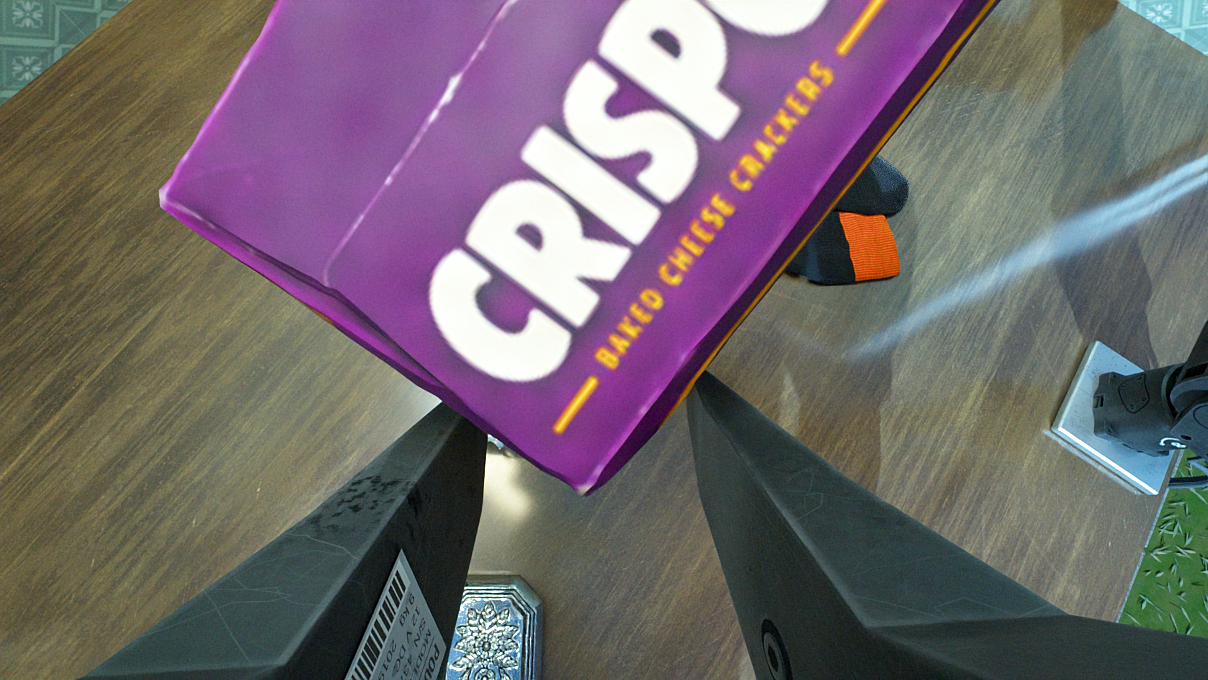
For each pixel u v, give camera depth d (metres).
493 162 0.066
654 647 0.419
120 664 0.050
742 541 0.078
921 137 0.554
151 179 0.470
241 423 0.430
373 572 0.063
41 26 0.465
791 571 0.063
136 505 0.410
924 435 0.480
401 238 0.068
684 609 0.428
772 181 0.066
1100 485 0.484
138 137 0.478
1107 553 0.470
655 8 0.064
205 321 0.446
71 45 0.490
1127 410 0.460
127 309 0.442
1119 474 0.484
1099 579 0.464
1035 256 0.533
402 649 0.069
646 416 0.071
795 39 0.064
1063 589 0.459
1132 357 0.517
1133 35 0.613
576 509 0.438
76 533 0.402
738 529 0.079
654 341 0.069
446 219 0.067
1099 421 0.482
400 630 0.069
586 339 0.069
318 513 0.068
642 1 0.064
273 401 0.436
